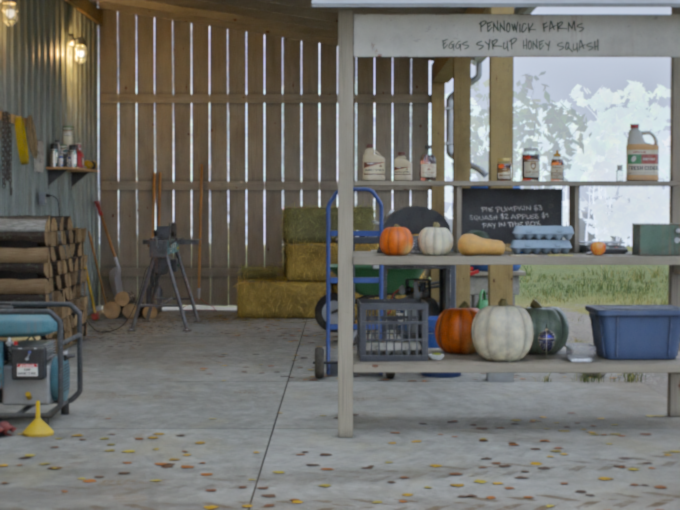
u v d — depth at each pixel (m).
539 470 5.727
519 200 7.178
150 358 9.854
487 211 7.180
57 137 12.268
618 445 6.321
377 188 14.274
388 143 14.296
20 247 9.587
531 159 7.039
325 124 14.289
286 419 7.076
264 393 8.044
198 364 9.489
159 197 14.214
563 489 5.347
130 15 14.250
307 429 6.763
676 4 6.209
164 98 14.242
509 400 7.765
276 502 5.111
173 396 7.915
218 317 13.402
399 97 14.239
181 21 14.019
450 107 14.188
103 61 14.267
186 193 14.316
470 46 6.468
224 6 12.765
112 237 14.334
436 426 6.857
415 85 14.274
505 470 5.727
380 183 6.961
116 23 14.252
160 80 14.276
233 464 5.855
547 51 6.468
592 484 5.442
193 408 7.453
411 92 14.277
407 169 7.020
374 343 6.764
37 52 11.437
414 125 14.290
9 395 6.862
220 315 13.615
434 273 14.226
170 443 6.365
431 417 7.146
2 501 5.122
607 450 6.192
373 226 13.529
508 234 7.184
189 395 7.957
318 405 7.568
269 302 13.266
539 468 5.755
